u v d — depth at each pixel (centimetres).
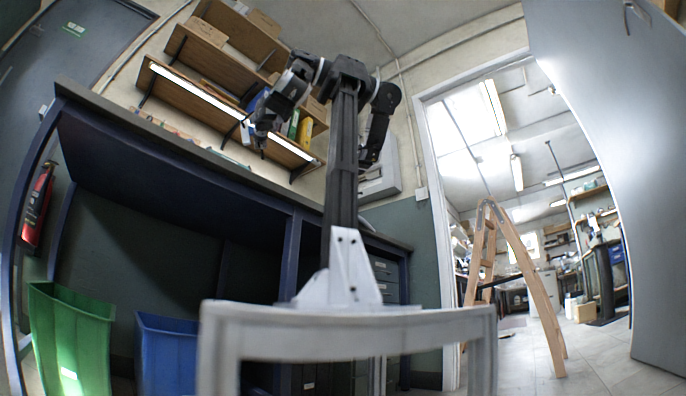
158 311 83.4
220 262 110.1
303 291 46.0
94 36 71.5
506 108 265.5
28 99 36.8
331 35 202.1
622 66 35.8
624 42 27.1
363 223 102.0
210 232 105.9
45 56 40.5
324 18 185.6
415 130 174.5
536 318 332.6
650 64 17.7
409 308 37.3
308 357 22.0
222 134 136.5
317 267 119.8
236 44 155.7
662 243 29.2
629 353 37.9
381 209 169.7
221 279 106.6
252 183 69.4
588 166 351.6
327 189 57.8
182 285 96.5
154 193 68.6
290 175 172.8
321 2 170.9
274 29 159.5
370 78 73.8
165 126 106.8
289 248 75.9
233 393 17.3
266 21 154.6
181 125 115.7
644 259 42.8
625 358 37.2
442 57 181.6
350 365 86.1
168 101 108.9
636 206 50.6
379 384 55.8
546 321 86.8
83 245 64.0
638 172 46.1
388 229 159.7
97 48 75.2
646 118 32.1
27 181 20.4
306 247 120.3
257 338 20.9
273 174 161.1
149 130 46.6
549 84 215.5
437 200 141.9
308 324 23.4
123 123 42.7
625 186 58.8
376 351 25.0
